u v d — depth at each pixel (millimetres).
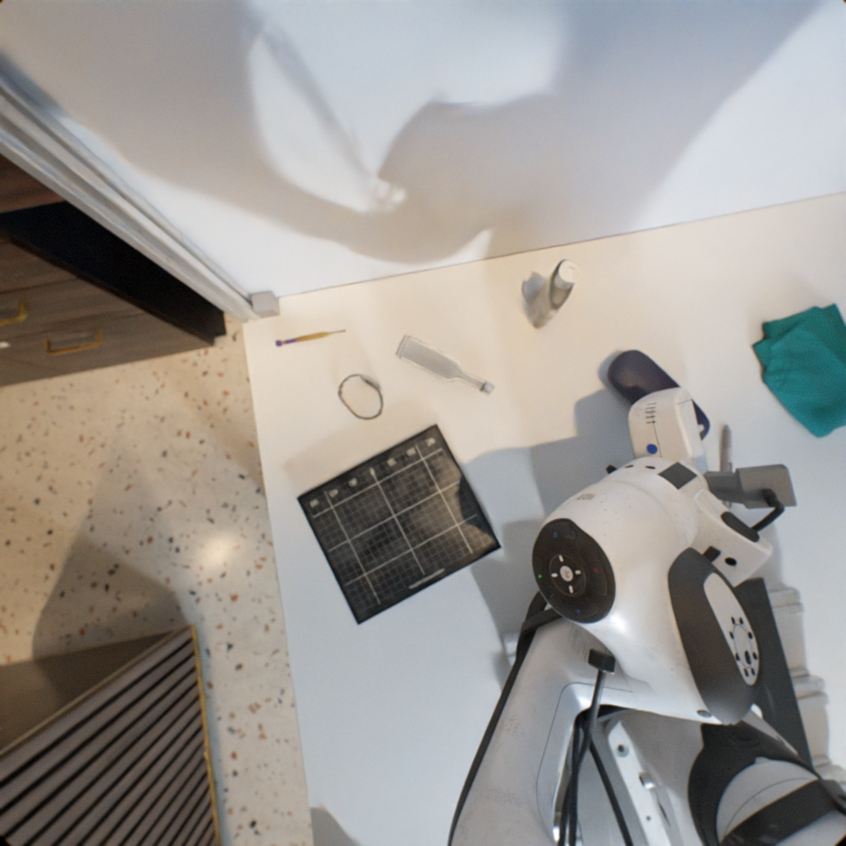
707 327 578
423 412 571
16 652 1275
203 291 475
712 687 261
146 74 256
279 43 252
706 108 375
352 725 531
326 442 569
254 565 1290
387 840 517
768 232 590
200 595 1284
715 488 393
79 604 1287
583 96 335
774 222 592
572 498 323
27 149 267
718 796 356
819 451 557
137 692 948
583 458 561
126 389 1355
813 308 568
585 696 338
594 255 591
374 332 584
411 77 290
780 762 356
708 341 575
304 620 545
